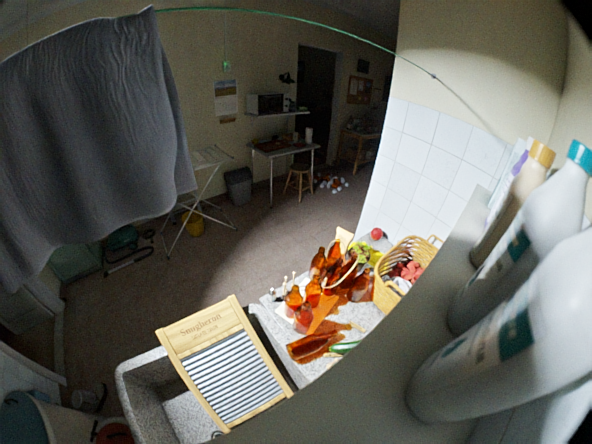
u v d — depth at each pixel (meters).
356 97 3.266
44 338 1.033
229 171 2.563
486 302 0.146
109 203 0.229
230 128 2.405
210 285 1.838
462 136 0.572
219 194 2.860
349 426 0.131
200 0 1.236
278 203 2.879
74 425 0.374
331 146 3.724
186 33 1.423
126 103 0.170
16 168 0.114
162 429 0.465
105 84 0.143
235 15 1.535
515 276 0.113
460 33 0.362
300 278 0.890
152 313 1.550
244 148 2.688
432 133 0.678
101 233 0.236
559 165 0.184
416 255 0.883
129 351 1.240
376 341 0.201
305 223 2.559
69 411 0.444
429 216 0.833
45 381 0.608
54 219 0.191
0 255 0.114
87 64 0.118
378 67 3.115
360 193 3.158
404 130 0.783
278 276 1.949
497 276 0.135
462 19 0.318
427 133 0.698
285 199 2.960
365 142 4.113
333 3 1.881
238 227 2.479
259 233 2.405
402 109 0.744
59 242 0.212
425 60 0.543
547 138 0.271
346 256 0.989
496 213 0.229
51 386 0.637
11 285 0.128
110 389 0.947
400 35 0.559
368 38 2.582
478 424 0.091
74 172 0.173
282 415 0.144
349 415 0.140
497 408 0.051
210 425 0.575
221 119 2.268
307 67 4.760
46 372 0.671
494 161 0.493
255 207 2.798
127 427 0.454
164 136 0.231
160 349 0.604
